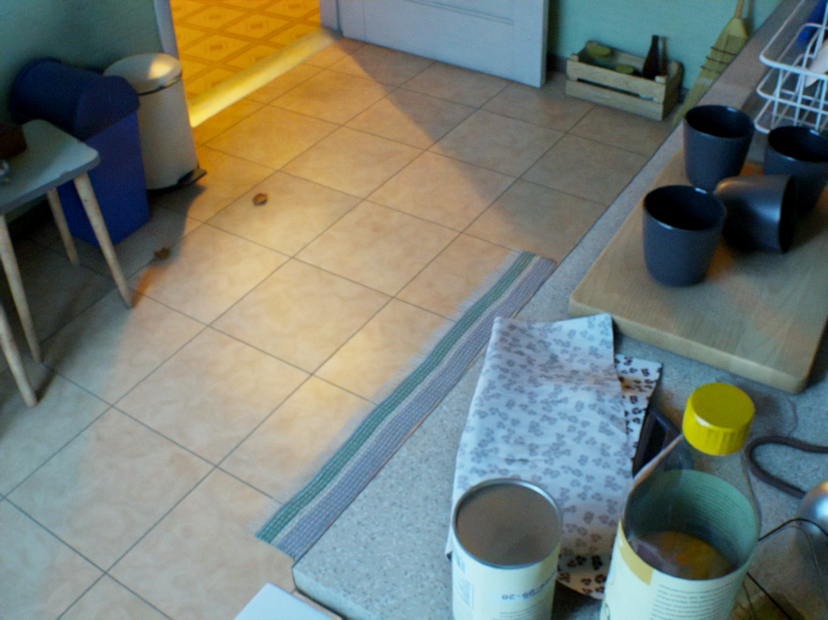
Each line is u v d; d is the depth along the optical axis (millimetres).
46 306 2372
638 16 3080
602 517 719
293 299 2365
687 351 883
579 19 3216
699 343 873
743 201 951
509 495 630
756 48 1467
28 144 2143
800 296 923
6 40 2369
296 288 2400
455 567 626
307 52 3562
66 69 2387
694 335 882
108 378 2150
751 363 850
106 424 2031
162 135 2668
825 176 993
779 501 746
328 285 2406
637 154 2890
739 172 1064
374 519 751
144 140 2658
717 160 1037
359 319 2296
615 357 891
